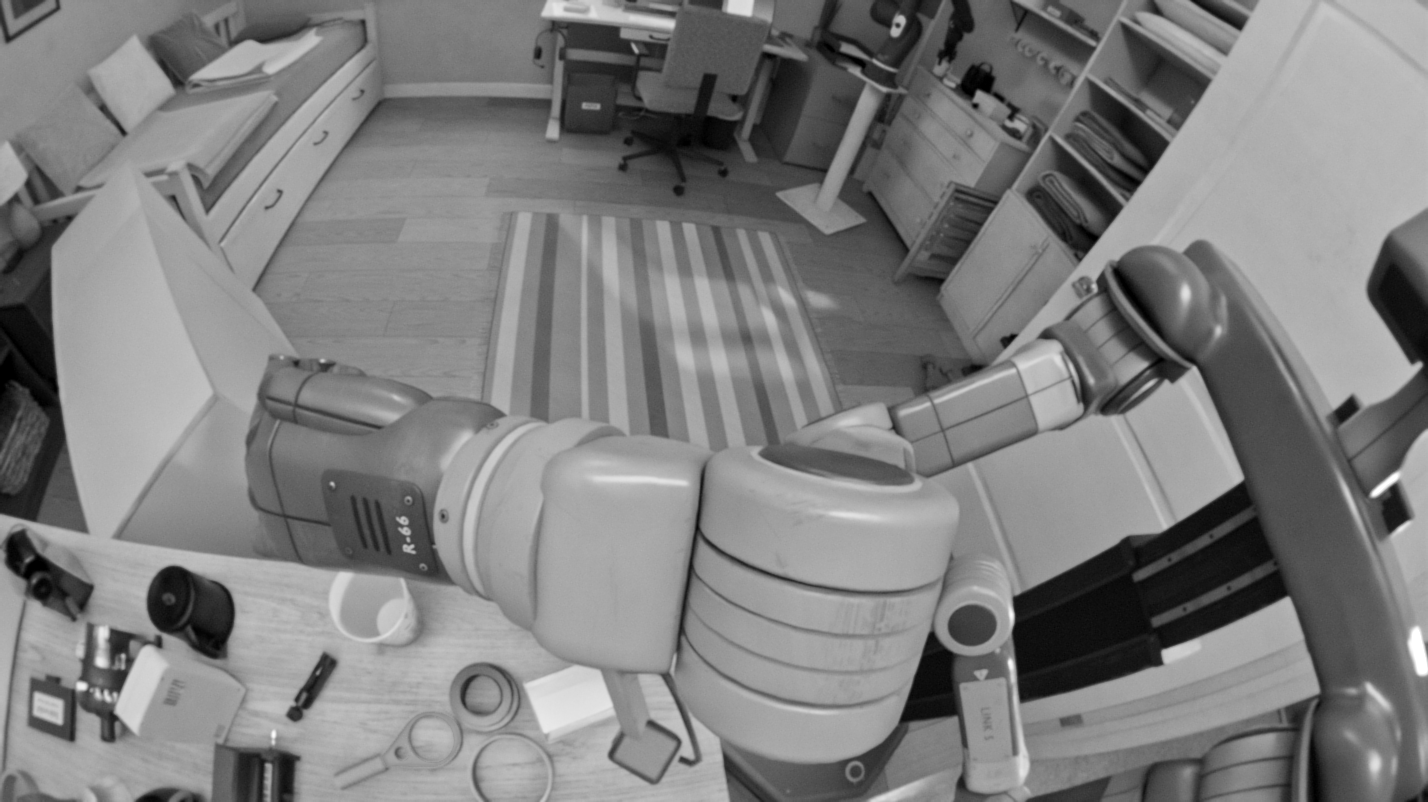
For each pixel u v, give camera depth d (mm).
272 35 1821
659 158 2705
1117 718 890
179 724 262
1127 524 954
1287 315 560
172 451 491
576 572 116
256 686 376
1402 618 93
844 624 93
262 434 136
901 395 2003
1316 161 432
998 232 2023
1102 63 1369
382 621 460
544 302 1861
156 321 565
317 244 1800
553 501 116
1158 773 224
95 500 438
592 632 117
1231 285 283
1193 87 1193
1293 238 524
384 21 2261
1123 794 245
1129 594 437
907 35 1890
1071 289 1136
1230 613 304
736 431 1708
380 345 1591
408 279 1793
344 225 1898
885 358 2114
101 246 637
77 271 610
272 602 434
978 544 1470
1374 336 367
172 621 322
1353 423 162
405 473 135
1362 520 137
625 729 164
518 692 436
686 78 2002
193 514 566
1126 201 1382
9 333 716
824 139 2844
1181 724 707
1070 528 1128
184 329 561
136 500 453
